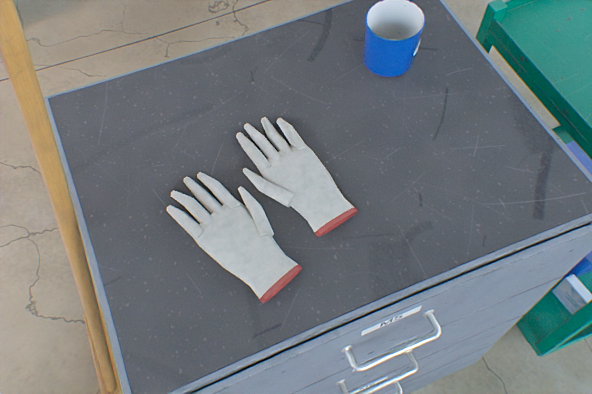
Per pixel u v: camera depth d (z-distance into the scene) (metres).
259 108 0.925
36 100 0.631
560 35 1.142
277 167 0.849
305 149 0.867
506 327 1.230
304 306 0.757
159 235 0.816
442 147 0.877
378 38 0.885
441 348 1.134
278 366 0.741
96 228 0.824
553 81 1.088
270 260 0.774
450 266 0.780
